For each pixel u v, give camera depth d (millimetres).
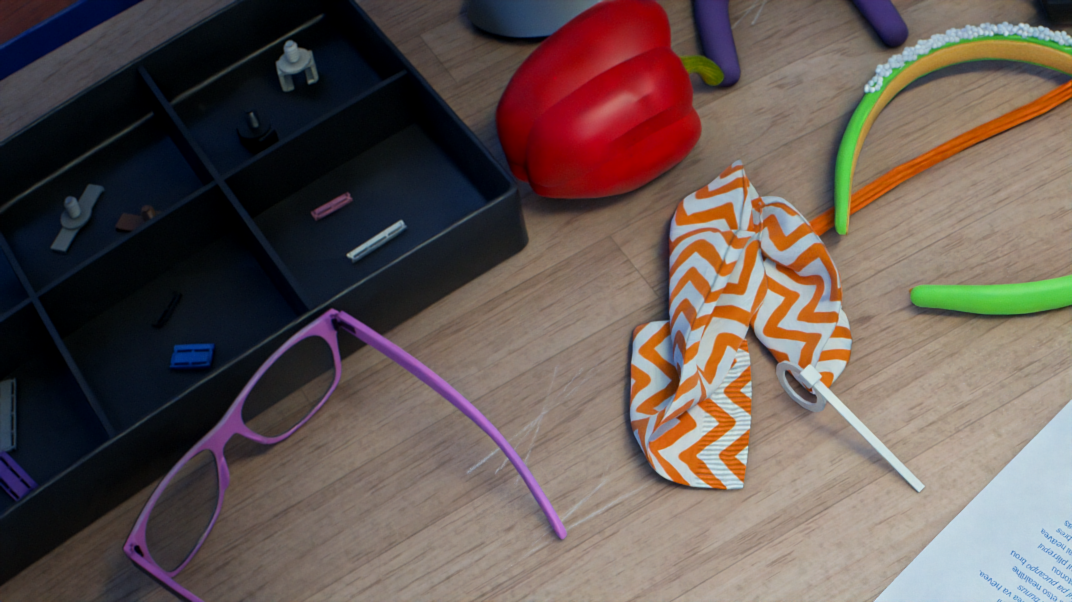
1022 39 857
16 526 723
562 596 747
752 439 783
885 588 751
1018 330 811
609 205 840
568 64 789
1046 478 775
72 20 1044
